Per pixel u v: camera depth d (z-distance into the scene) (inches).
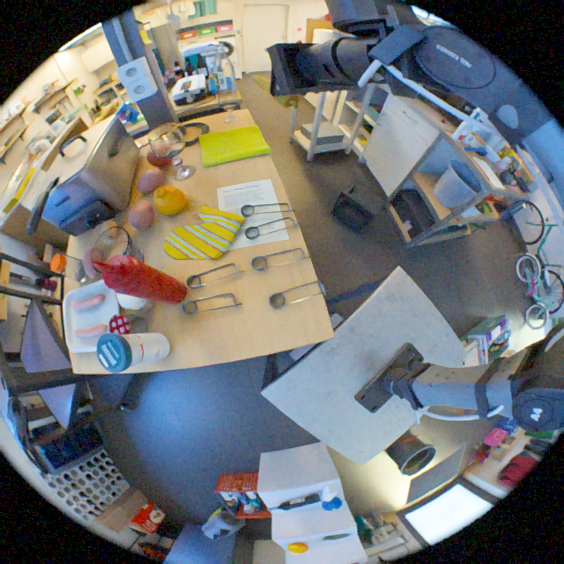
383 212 56.20
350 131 58.52
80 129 42.38
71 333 12.81
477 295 49.47
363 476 35.02
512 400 2.20
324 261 51.99
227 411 42.39
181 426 40.61
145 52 6.21
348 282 50.63
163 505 27.66
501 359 4.13
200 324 13.64
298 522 15.56
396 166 45.12
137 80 9.60
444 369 8.06
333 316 36.16
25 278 31.79
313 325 13.66
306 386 14.40
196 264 14.73
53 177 8.88
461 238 54.87
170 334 13.42
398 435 12.70
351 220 54.55
